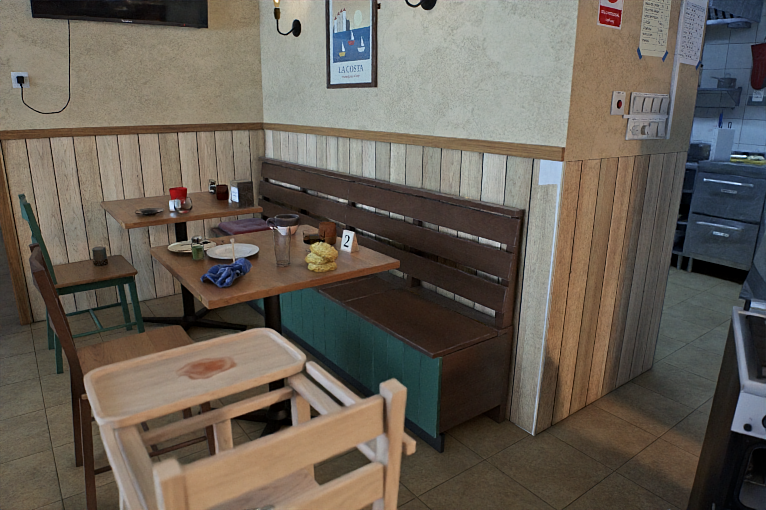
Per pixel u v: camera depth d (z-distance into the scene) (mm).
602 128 1876
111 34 3000
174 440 2042
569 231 1900
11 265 2958
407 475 1868
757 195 3643
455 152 2202
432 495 1770
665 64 2041
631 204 2124
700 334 3026
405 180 2506
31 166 2917
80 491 1751
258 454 667
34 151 2909
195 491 624
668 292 3716
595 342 2210
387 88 2501
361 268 1791
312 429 710
